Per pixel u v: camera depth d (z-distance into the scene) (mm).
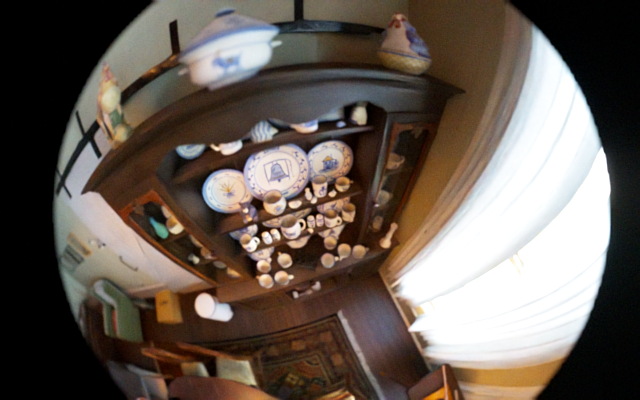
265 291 1134
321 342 1506
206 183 690
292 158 805
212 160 520
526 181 325
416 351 1377
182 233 647
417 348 1399
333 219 1070
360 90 449
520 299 342
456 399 495
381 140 651
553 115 128
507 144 392
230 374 859
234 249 1005
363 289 1889
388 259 1781
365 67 407
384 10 420
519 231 396
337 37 540
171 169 467
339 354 1420
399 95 497
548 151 189
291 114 444
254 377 913
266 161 763
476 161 559
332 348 1465
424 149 773
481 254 617
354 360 1372
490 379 416
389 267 1628
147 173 335
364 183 919
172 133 306
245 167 722
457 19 248
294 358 1375
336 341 1515
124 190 303
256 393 648
